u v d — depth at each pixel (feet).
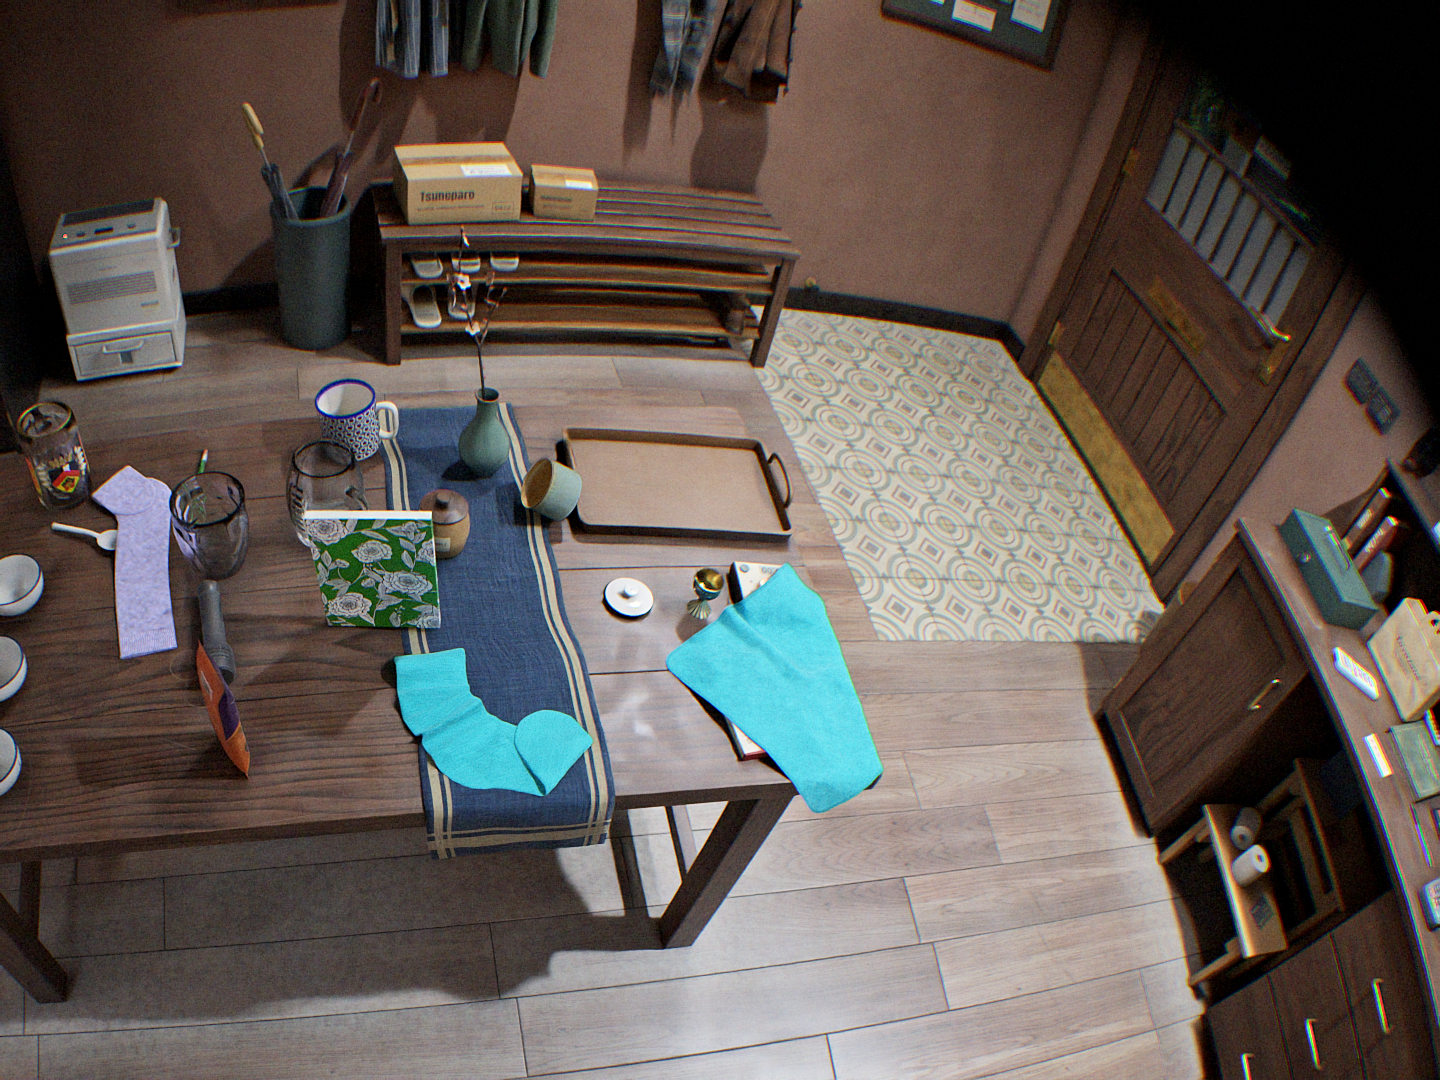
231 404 8.647
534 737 4.245
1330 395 4.806
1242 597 5.134
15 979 5.848
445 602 4.568
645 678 4.400
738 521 4.806
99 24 6.164
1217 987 6.200
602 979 6.357
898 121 7.187
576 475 4.614
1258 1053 5.214
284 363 8.903
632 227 7.753
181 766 4.208
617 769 4.202
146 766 4.209
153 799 4.142
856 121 7.275
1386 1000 3.873
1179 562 7.485
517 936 6.483
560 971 6.381
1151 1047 6.023
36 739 4.271
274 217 7.698
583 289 8.957
